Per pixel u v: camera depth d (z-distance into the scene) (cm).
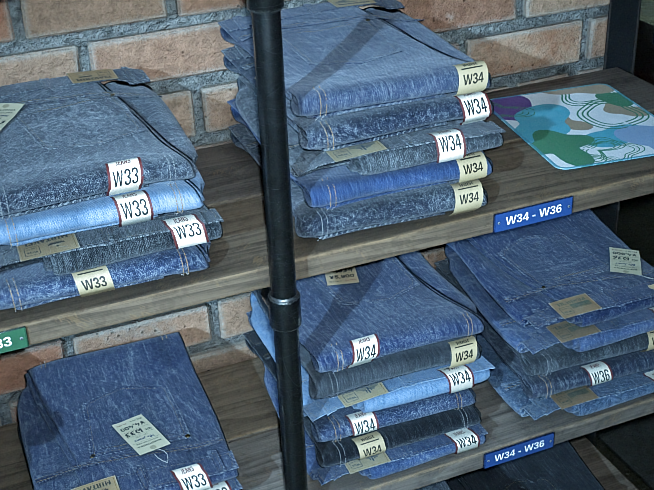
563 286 142.4
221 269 113.9
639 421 276.6
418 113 113.8
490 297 149.2
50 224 103.2
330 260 117.0
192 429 131.4
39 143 112.2
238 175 133.9
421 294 136.6
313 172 118.1
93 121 117.0
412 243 120.3
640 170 131.2
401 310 132.5
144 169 105.0
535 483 175.4
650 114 145.7
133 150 109.5
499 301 143.2
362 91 109.8
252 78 127.4
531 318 137.2
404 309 132.7
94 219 104.6
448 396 134.0
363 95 109.8
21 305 106.1
